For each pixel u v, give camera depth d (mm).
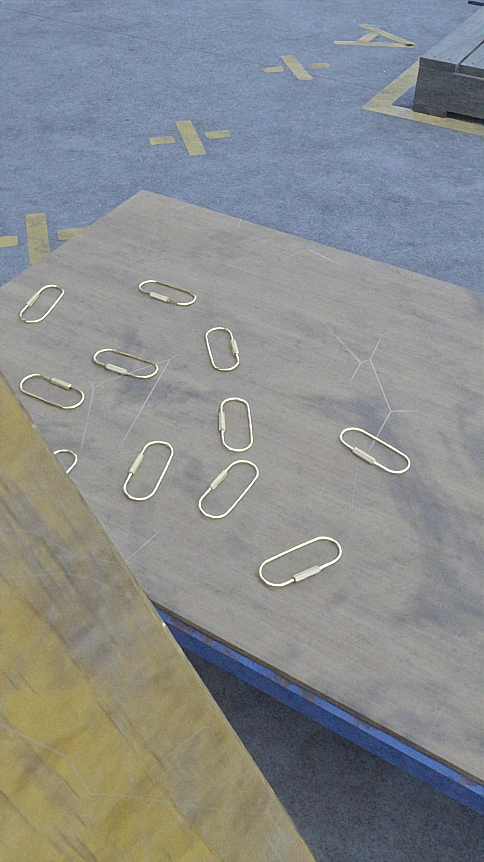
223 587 662
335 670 607
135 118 1951
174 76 2157
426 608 647
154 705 81
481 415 817
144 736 80
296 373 865
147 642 81
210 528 707
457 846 738
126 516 717
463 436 794
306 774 786
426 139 1869
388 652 618
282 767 791
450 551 690
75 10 2581
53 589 72
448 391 845
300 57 2269
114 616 77
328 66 2214
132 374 856
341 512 722
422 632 631
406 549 691
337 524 711
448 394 841
